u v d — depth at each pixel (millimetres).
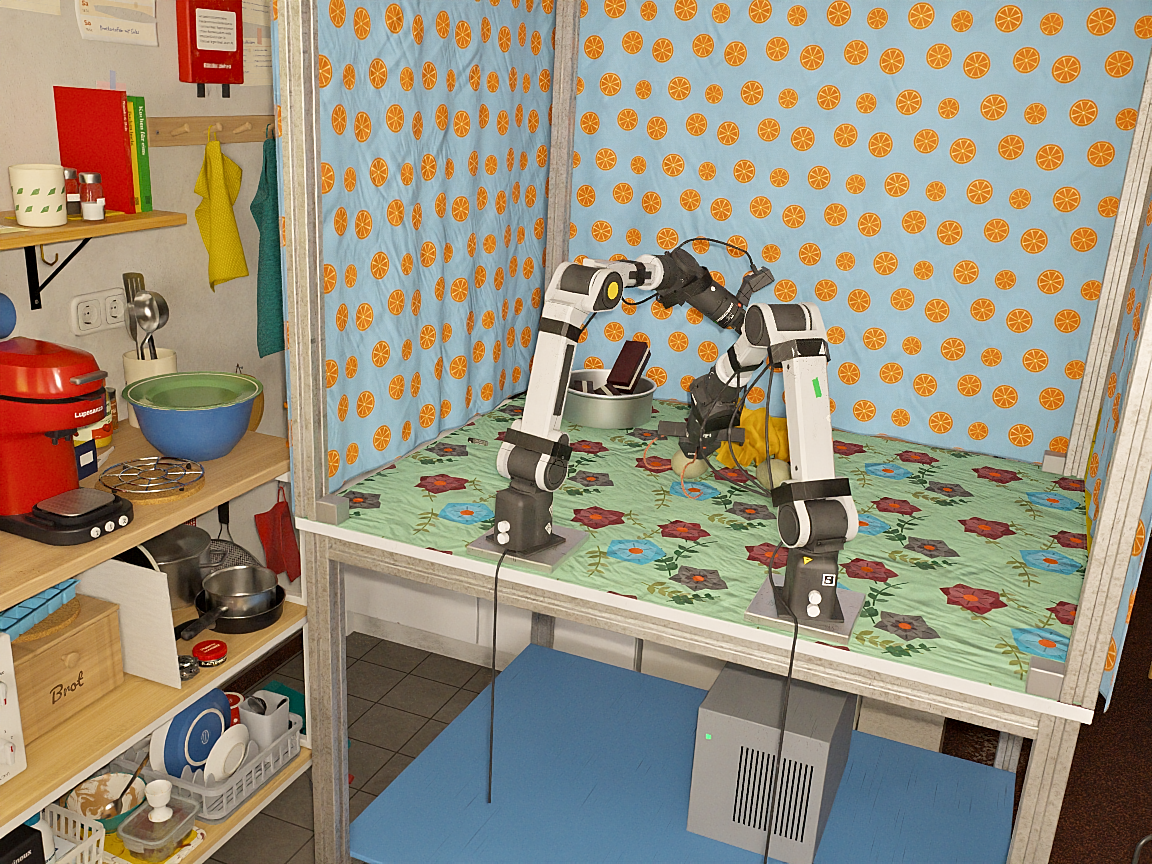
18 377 1637
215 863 2265
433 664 3066
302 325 1626
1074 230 2047
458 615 2981
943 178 2121
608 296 1608
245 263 2457
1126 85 1950
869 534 1798
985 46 2024
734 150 2264
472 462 2022
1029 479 2102
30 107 1981
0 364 1643
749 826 2028
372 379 1907
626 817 2117
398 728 2762
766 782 1987
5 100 1931
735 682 2090
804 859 2000
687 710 2489
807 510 1450
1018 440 2198
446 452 2067
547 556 1613
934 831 2128
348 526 1713
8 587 1569
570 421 2285
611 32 2295
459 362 2171
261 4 2502
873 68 2119
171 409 2025
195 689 2003
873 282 2220
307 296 1607
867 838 2097
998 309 2148
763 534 1773
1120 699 3089
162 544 2243
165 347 2404
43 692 1806
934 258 2168
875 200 2178
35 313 2068
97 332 2217
